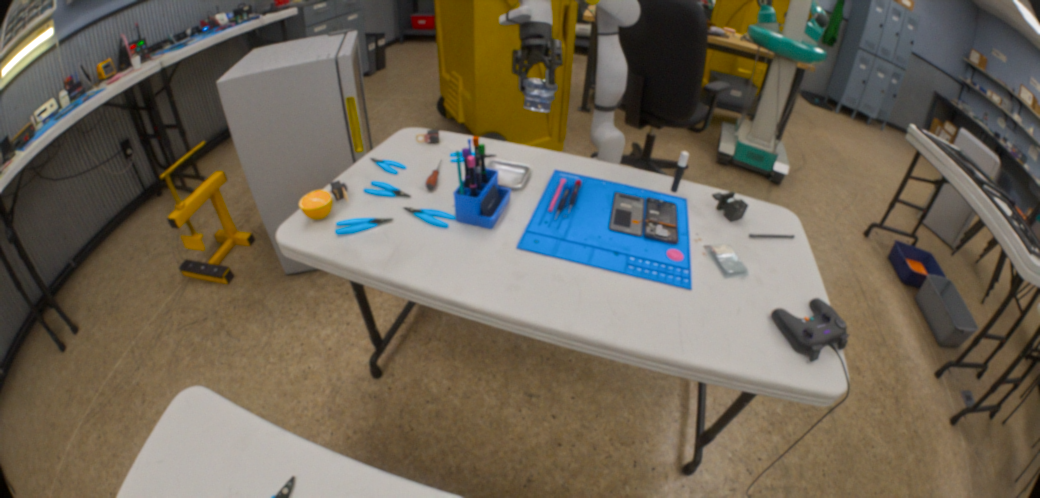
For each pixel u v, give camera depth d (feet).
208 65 7.116
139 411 3.086
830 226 6.623
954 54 10.191
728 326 2.117
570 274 2.396
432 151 3.523
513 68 2.841
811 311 2.211
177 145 6.863
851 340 4.458
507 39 6.033
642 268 2.442
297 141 3.880
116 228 5.530
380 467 3.219
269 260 5.183
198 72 6.878
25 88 2.454
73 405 2.766
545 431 3.620
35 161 3.202
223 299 4.547
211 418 1.483
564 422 3.699
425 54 14.033
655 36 4.641
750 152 7.567
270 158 3.876
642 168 6.870
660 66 4.902
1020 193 7.330
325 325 4.412
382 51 12.049
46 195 3.633
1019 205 7.441
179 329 4.069
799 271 2.508
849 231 6.551
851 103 12.867
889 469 2.934
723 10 10.631
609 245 2.610
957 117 11.692
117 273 4.648
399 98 10.163
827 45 12.904
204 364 3.760
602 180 3.243
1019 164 6.378
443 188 3.055
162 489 1.141
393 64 12.934
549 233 2.675
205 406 1.523
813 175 8.307
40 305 3.548
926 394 3.606
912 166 5.227
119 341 3.717
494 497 3.101
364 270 2.341
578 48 15.790
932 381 3.750
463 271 2.372
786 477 3.124
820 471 3.111
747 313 2.195
